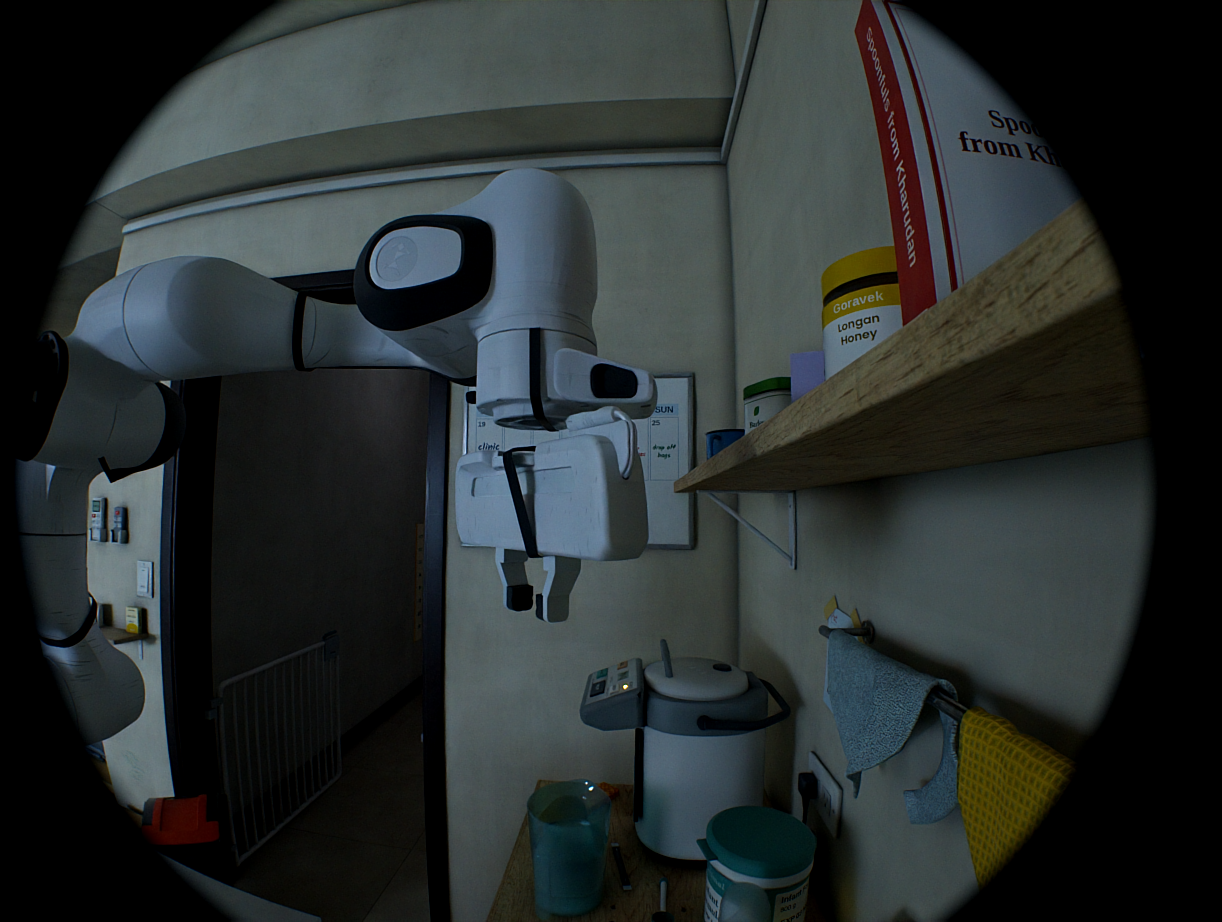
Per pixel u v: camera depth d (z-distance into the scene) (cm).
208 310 37.3
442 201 147.0
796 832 55.9
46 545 40.0
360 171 150.1
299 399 237.9
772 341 99.3
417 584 377.5
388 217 148.3
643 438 135.5
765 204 100.8
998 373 12.8
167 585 145.8
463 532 41.1
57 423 36.0
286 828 192.0
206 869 107.6
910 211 20.2
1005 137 18.4
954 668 40.2
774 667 96.6
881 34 19.9
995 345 10.9
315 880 162.0
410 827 202.8
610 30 125.2
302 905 147.2
